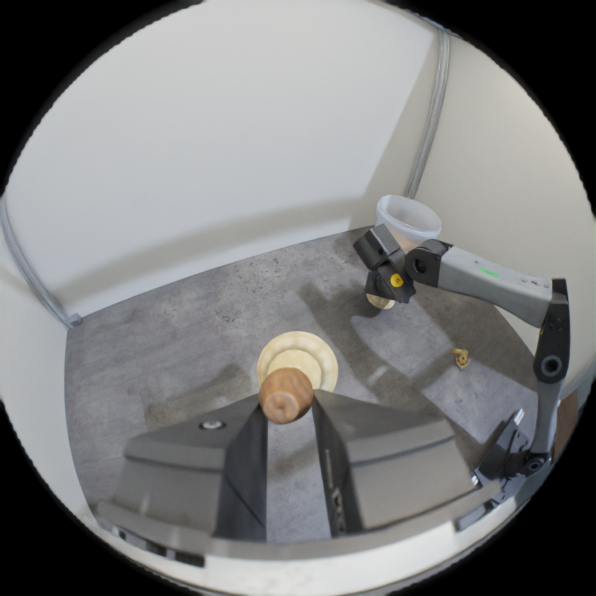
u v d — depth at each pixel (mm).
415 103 508
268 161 501
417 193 778
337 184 643
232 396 435
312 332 542
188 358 479
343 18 250
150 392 419
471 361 498
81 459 284
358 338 537
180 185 444
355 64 371
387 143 596
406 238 552
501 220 516
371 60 368
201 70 281
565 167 212
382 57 364
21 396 195
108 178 343
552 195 317
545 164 292
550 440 170
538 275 445
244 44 266
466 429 387
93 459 295
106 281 498
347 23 265
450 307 612
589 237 212
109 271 486
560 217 316
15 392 176
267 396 80
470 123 458
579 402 782
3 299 205
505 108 312
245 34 247
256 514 55
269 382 93
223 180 487
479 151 484
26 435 147
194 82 295
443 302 623
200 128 374
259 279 640
